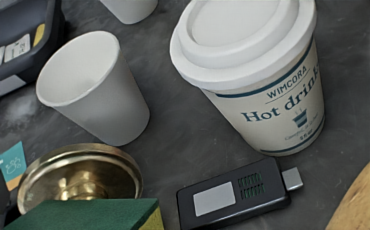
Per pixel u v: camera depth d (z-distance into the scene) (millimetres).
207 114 374
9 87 512
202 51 250
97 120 358
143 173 365
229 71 245
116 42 352
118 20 518
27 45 562
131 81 367
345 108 321
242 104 266
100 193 305
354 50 348
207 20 271
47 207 274
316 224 280
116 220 239
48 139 444
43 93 364
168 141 374
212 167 340
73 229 237
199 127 369
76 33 541
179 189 341
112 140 385
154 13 495
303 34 240
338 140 308
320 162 304
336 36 364
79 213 256
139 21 499
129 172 314
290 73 254
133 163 313
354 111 316
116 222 237
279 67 241
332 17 379
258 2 261
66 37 546
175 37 284
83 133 427
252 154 331
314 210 286
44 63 495
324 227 277
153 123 395
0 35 590
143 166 370
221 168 336
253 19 254
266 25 240
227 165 335
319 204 287
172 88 411
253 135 299
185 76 262
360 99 320
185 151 360
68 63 389
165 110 398
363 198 210
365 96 320
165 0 501
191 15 277
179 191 324
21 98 508
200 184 320
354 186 223
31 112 483
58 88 383
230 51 241
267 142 303
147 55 456
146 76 437
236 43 242
